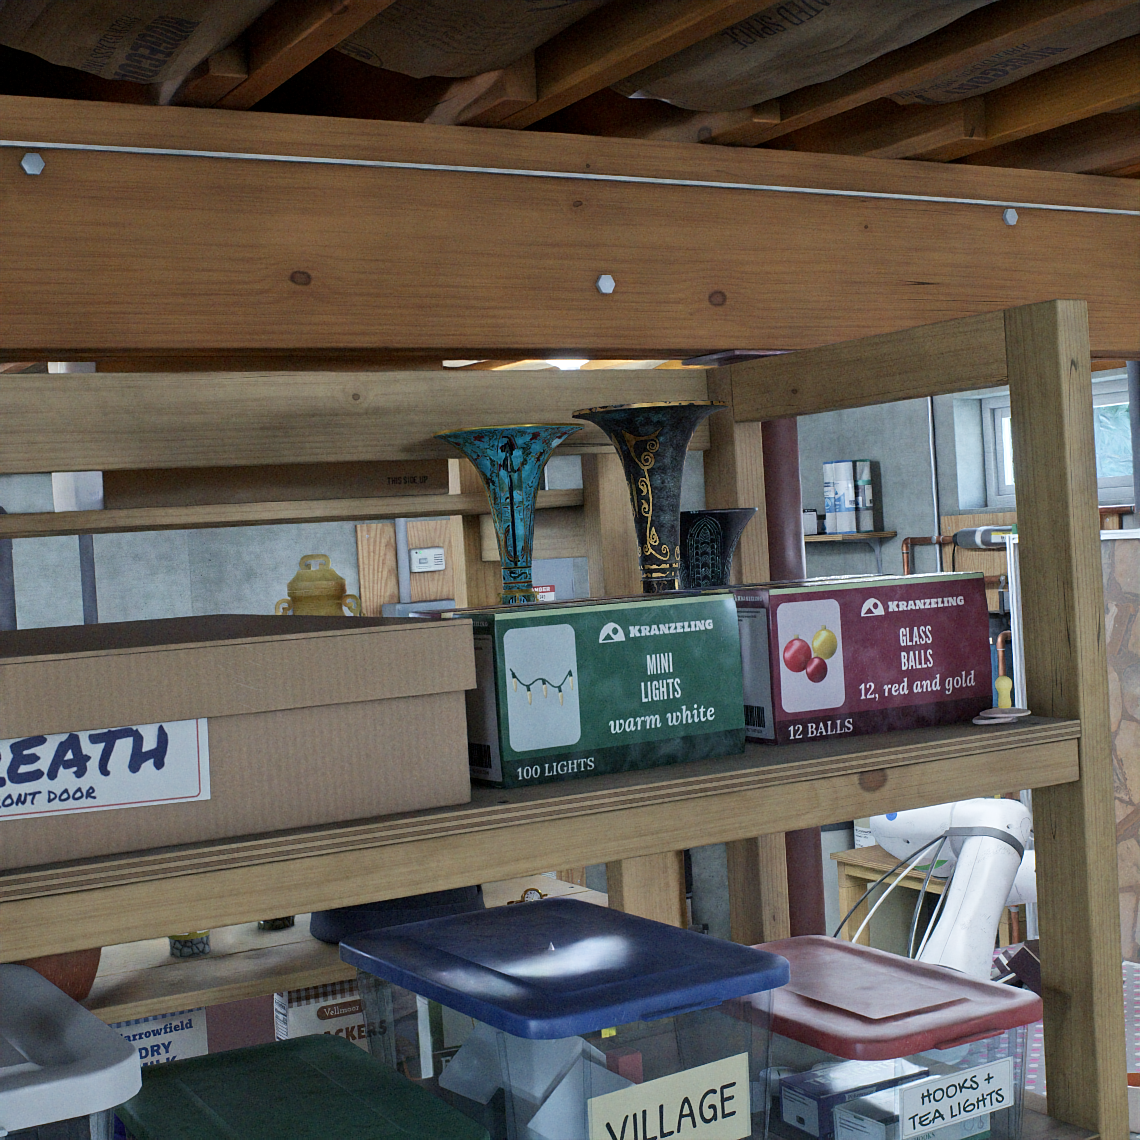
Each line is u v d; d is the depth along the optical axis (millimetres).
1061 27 1567
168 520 1802
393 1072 1363
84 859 1068
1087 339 1481
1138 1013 3482
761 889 1892
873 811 1359
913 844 3109
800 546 2032
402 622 1206
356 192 1739
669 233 1927
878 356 1668
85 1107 1065
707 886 6449
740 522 1759
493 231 1817
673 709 1347
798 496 2033
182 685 1099
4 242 1565
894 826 3124
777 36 1559
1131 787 3856
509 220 1826
